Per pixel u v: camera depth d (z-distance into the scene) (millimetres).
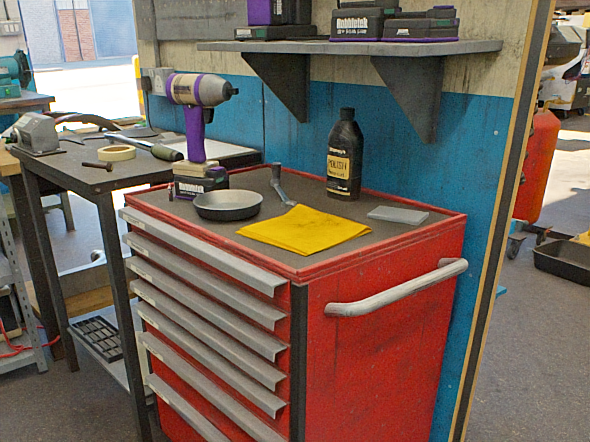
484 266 1164
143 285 1396
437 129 1136
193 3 1611
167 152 1512
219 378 1254
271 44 1105
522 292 2815
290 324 961
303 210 1147
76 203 4510
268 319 951
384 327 1096
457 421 1397
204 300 1162
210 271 1124
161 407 1638
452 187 1154
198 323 1211
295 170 1485
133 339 1614
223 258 1018
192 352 1250
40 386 2213
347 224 1067
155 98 2011
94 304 2397
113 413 2044
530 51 961
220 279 1094
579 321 2533
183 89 1172
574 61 7064
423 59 1046
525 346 2358
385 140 1252
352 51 952
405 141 1209
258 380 1047
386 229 1077
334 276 942
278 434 1121
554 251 3169
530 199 3061
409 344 1180
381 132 1253
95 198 1406
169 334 1322
